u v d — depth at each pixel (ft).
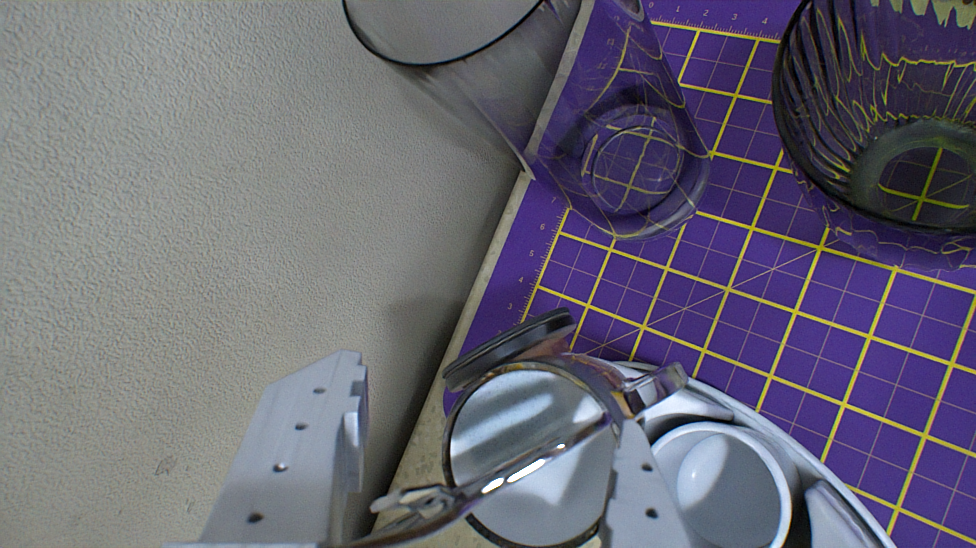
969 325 0.764
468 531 0.972
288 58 0.702
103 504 0.687
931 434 0.757
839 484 0.736
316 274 0.830
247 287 0.751
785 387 0.830
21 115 0.522
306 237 0.799
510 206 1.060
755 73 0.933
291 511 0.314
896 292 0.802
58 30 0.525
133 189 0.612
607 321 0.945
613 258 0.961
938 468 0.748
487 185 1.075
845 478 0.783
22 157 0.532
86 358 0.625
